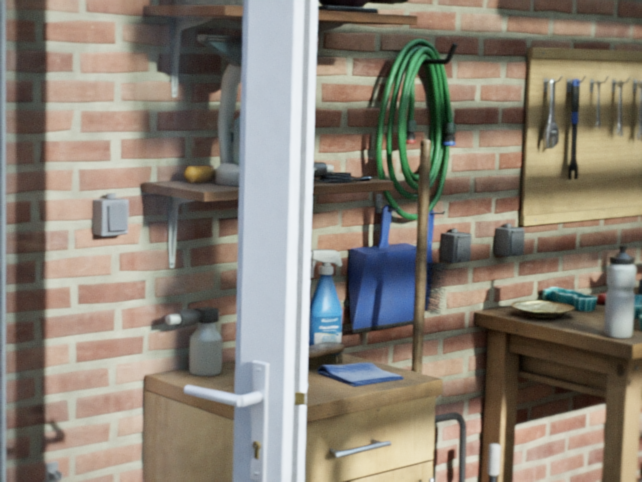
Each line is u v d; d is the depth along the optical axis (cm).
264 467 238.4
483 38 395.0
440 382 332.6
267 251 234.7
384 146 373.4
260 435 238.1
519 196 413.4
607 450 379.3
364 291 366.6
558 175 421.0
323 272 351.6
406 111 362.9
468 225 399.4
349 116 363.7
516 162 410.3
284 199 231.4
